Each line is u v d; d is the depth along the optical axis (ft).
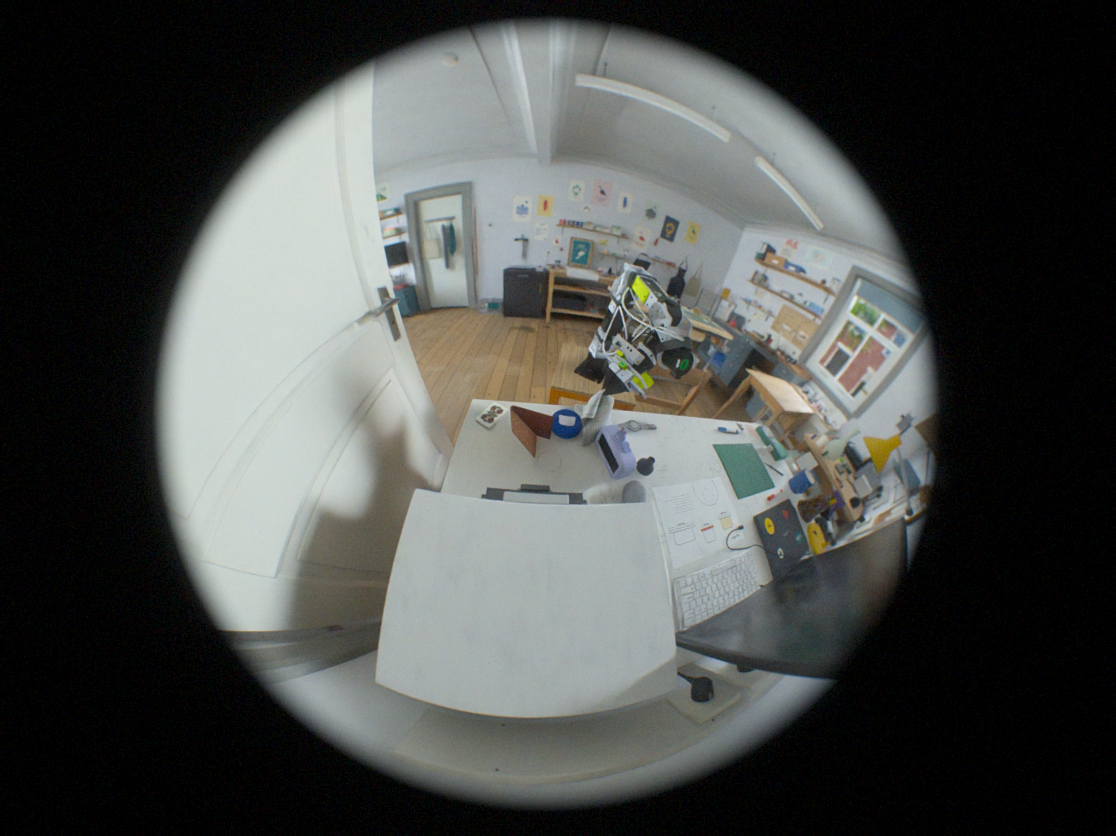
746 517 1.236
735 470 1.610
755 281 5.732
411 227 6.782
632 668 0.366
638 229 7.286
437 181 5.214
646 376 1.395
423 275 9.118
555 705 0.269
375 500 1.447
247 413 0.341
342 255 0.764
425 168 4.502
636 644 0.439
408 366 2.023
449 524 0.745
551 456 1.623
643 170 4.687
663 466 1.630
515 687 0.317
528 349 7.568
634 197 6.027
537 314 9.779
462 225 7.270
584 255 8.503
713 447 1.835
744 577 0.804
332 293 0.807
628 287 1.523
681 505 1.361
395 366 1.783
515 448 1.642
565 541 0.756
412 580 0.544
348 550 0.966
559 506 0.867
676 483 1.510
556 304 9.392
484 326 8.917
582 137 3.246
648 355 1.390
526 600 0.573
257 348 0.364
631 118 1.781
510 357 7.045
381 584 1.210
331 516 0.888
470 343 7.621
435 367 6.304
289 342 0.570
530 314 9.779
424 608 0.479
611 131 2.609
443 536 0.703
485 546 0.706
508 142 3.770
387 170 3.761
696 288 9.104
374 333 1.363
